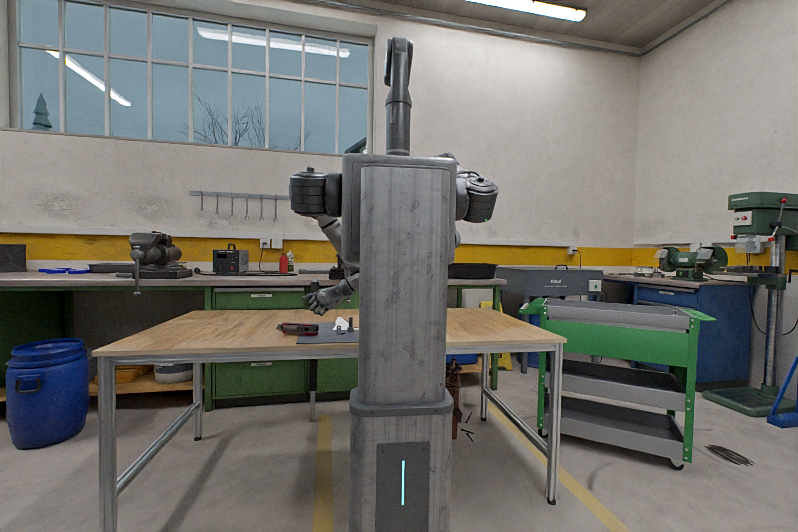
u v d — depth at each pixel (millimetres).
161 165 2888
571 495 1521
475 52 3451
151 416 2160
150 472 1623
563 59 3667
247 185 3039
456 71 3415
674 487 1587
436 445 654
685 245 3367
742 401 2421
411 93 3326
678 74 3453
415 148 3354
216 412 2229
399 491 646
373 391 650
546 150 3664
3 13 2753
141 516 1357
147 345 1214
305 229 3159
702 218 3217
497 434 2023
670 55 3536
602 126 3802
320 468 1676
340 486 1551
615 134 3843
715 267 2744
